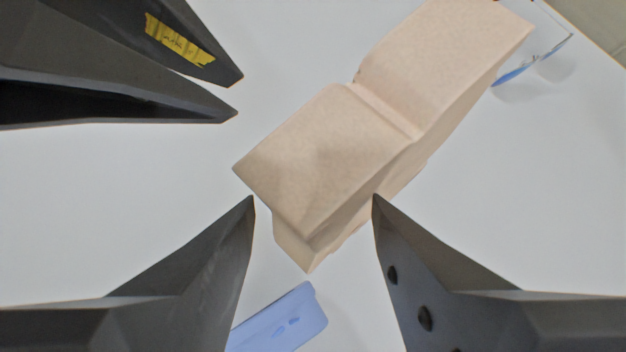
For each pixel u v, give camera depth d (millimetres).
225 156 412
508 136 446
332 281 377
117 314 52
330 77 455
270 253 382
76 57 73
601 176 437
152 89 87
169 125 419
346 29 479
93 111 97
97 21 104
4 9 61
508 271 393
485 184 424
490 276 76
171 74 93
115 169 399
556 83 476
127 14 100
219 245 90
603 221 419
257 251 381
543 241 407
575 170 437
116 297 69
